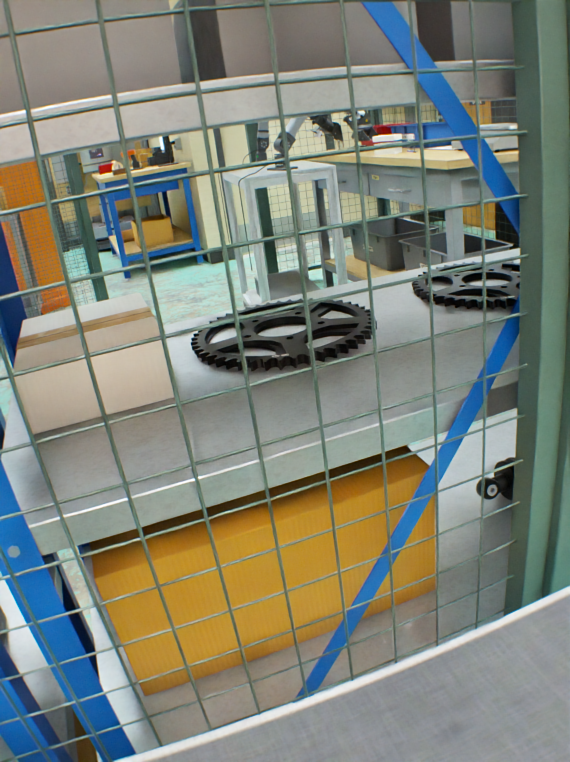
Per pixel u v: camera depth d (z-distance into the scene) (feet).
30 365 1.943
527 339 1.677
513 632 0.947
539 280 1.561
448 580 2.655
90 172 21.964
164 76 1.675
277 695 2.198
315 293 3.091
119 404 2.054
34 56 1.530
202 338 2.547
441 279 2.995
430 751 0.773
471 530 2.949
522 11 1.305
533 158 1.443
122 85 1.645
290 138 8.842
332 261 11.902
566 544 1.962
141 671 2.183
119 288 15.695
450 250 7.816
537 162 1.435
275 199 16.997
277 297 10.023
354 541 2.321
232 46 1.715
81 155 20.499
